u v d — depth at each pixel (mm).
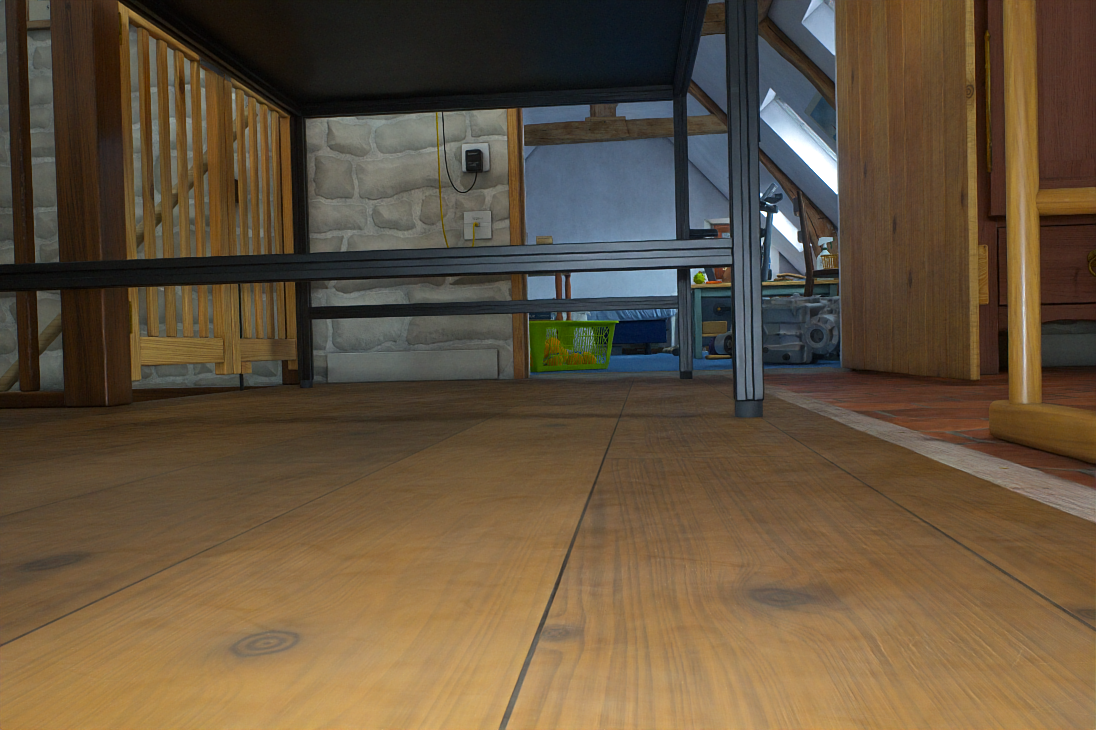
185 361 2078
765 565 375
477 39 1999
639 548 413
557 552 409
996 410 798
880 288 2265
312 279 1164
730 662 262
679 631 292
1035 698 230
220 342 2251
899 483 578
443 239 2786
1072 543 399
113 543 454
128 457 849
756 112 1108
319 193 2821
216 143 2256
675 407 1332
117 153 1809
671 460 724
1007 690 235
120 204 1816
